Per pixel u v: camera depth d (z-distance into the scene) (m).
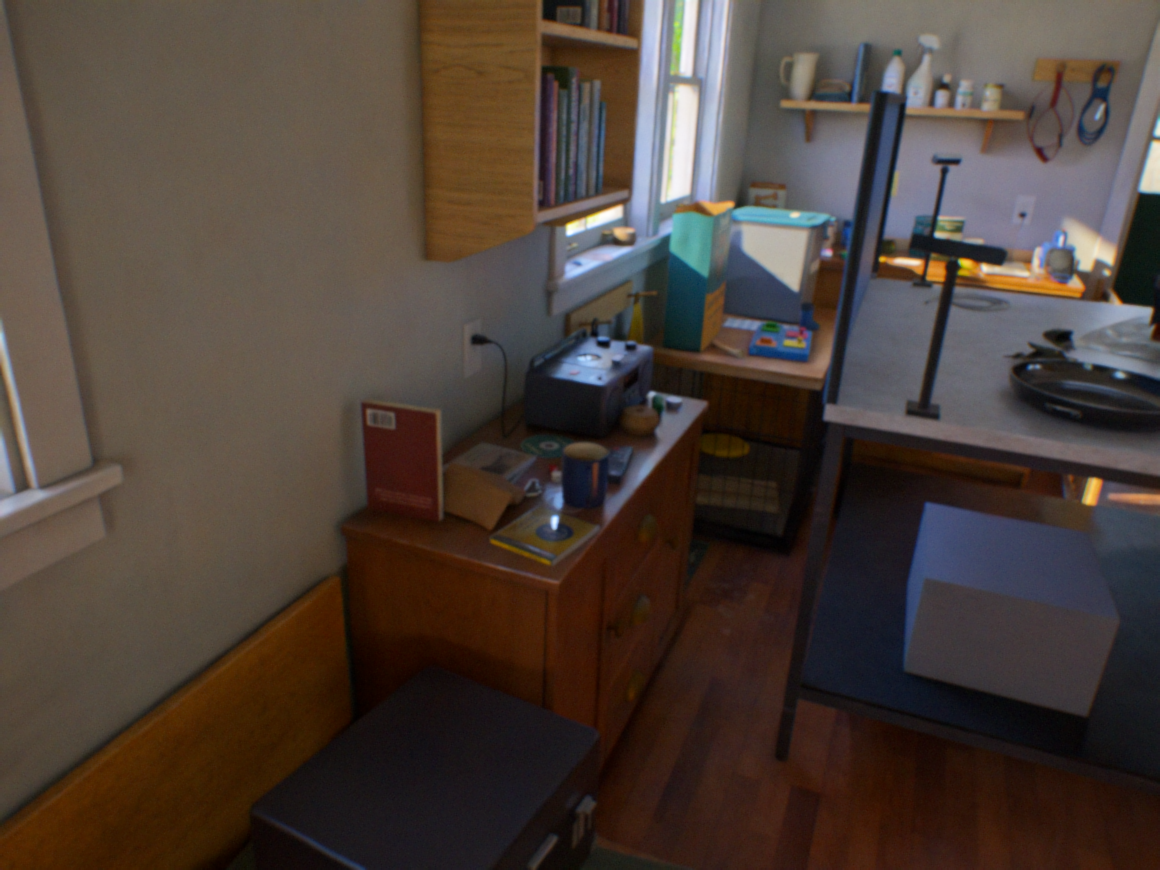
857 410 1.620
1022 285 3.154
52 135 0.855
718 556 2.831
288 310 1.223
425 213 1.503
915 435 1.606
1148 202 4.956
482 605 1.361
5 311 0.826
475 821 1.017
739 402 3.772
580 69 1.812
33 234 0.838
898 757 2.001
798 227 3.304
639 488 1.596
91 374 0.945
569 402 1.779
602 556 1.481
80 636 0.994
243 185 1.101
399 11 1.336
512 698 1.246
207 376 1.103
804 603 1.812
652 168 2.637
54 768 0.993
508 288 1.866
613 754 1.971
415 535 1.384
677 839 1.755
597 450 1.527
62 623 0.968
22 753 0.950
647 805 1.835
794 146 3.723
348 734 1.154
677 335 2.770
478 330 1.760
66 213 0.883
